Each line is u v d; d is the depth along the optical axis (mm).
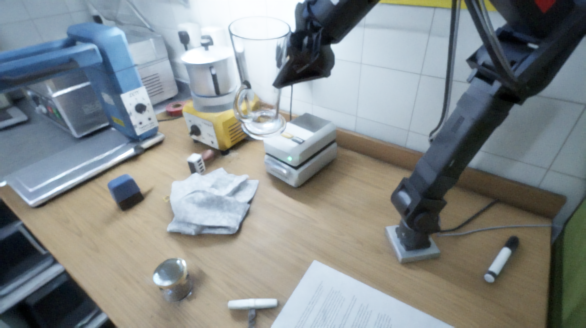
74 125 972
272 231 666
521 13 347
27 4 1244
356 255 609
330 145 820
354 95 816
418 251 590
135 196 739
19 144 998
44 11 1294
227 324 508
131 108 860
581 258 530
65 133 1046
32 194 751
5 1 1190
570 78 538
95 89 899
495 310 512
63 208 747
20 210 746
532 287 542
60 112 940
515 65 383
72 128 972
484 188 721
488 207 702
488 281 550
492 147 677
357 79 786
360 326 498
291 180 759
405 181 535
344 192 759
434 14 609
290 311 521
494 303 521
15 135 1047
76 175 807
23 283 1027
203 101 838
